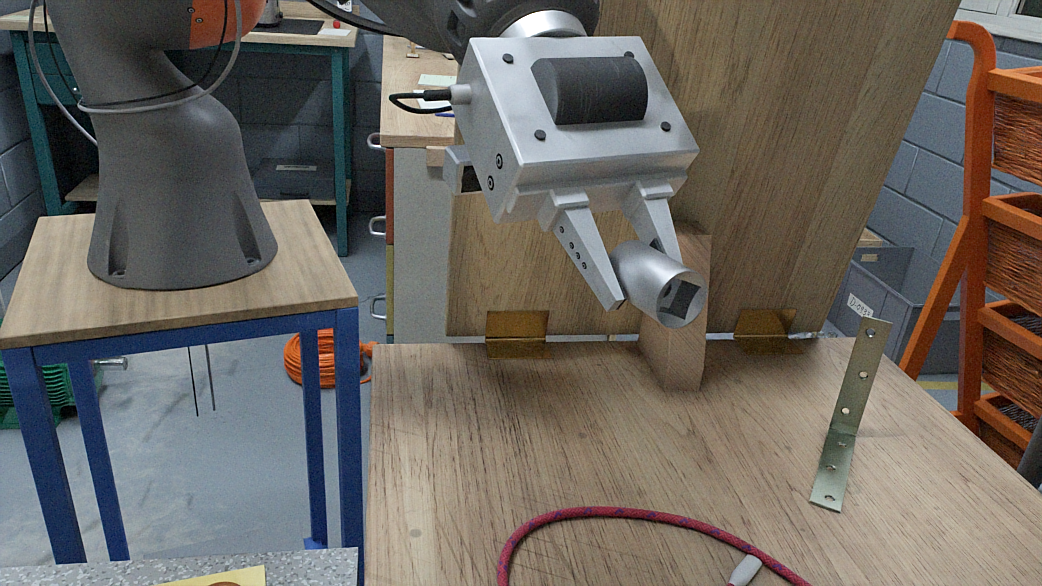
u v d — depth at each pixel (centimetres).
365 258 322.8
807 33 69.4
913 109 75.8
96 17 84.1
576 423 72.7
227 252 97.4
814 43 70.1
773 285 87.0
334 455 204.7
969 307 191.1
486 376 79.0
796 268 85.9
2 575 51.9
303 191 327.3
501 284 81.5
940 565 59.2
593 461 67.6
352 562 55.1
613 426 72.7
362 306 283.3
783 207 80.7
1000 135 167.3
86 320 86.8
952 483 68.5
